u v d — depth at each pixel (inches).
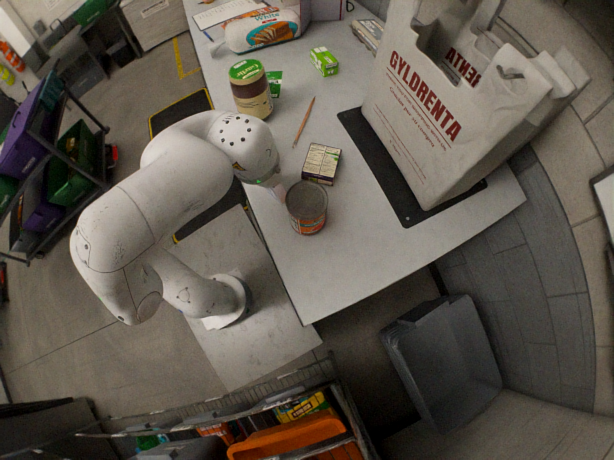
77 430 29.67
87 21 39.45
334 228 22.16
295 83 25.91
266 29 24.43
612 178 9.93
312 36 28.29
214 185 10.41
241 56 27.30
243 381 25.07
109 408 46.54
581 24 4.87
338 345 53.20
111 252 6.73
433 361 44.76
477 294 40.87
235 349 25.88
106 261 6.68
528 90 7.35
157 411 43.67
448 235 22.11
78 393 46.32
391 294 55.67
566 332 20.25
